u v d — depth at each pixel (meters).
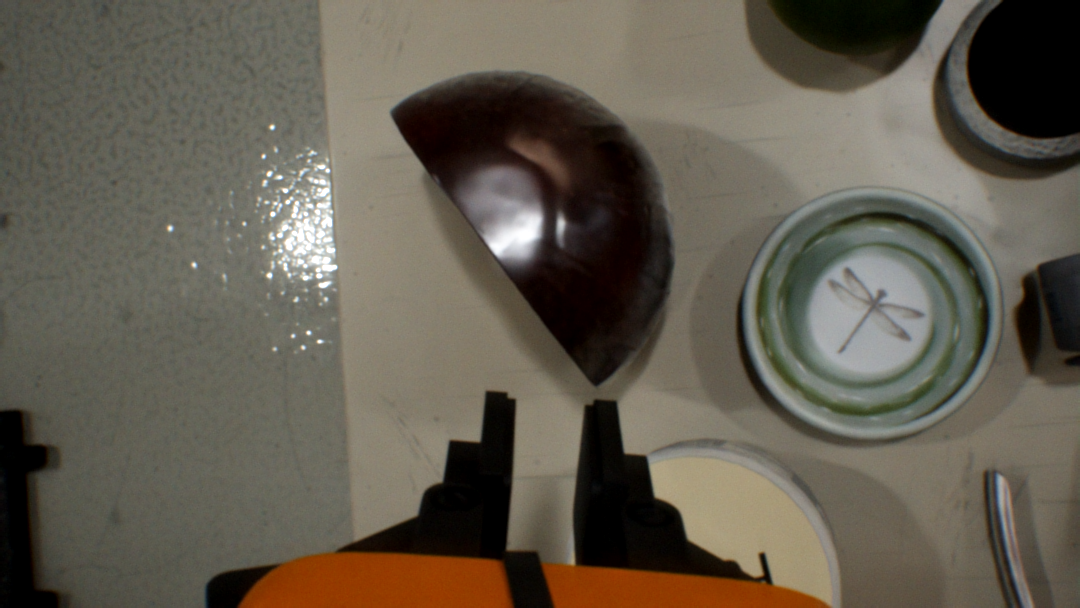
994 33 0.420
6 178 1.619
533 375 0.491
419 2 0.509
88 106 1.589
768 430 0.466
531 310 0.492
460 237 0.501
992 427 0.445
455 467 0.239
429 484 0.501
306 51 1.509
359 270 0.512
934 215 0.431
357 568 0.181
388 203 0.510
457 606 0.171
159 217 1.557
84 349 1.580
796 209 0.444
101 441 1.570
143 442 1.554
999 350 0.445
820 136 0.464
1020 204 0.444
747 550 0.412
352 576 0.178
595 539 0.229
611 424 0.246
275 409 1.506
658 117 0.481
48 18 1.609
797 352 0.454
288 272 1.507
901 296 0.446
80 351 1.582
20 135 1.615
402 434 0.505
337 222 0.515
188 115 1.550
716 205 0.474
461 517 0.211
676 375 0.476
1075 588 0.436
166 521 1.542
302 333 1.500
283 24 1.518
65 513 1.581
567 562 0.429
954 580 0.447
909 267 0.446
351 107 0.515
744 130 0.471
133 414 1.559
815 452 0.461
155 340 1.553
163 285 1.553
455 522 0.209
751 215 0.470
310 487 1.491
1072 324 0.393
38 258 1.603
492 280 0.497
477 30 0.501
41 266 1.601
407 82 0.509
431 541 0.202
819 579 0.405
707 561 0.214
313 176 1.502
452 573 0.181
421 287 0.505
